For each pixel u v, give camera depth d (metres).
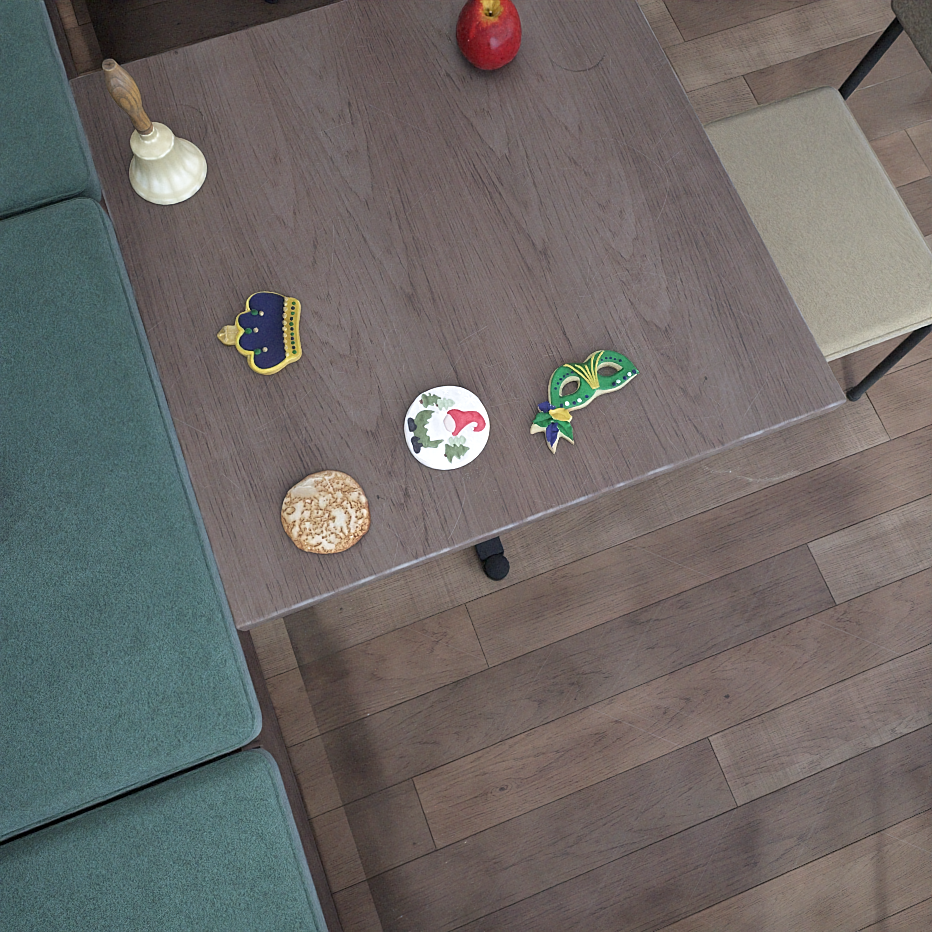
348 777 1.431
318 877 1.266
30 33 1.273
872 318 1.177
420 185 0.887
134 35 1.824
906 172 1.778
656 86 0.927
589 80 0.927
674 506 1.572
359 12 0.944
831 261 1.199
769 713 1.476
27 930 0.948
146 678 1.024
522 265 0.865
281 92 0.914
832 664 1.501
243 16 1.844
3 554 1.061
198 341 0.834
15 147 1.218
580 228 0.878
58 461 1.094
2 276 1.163
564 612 1.514
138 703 1.016
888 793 1.445
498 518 0.793
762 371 0.839
